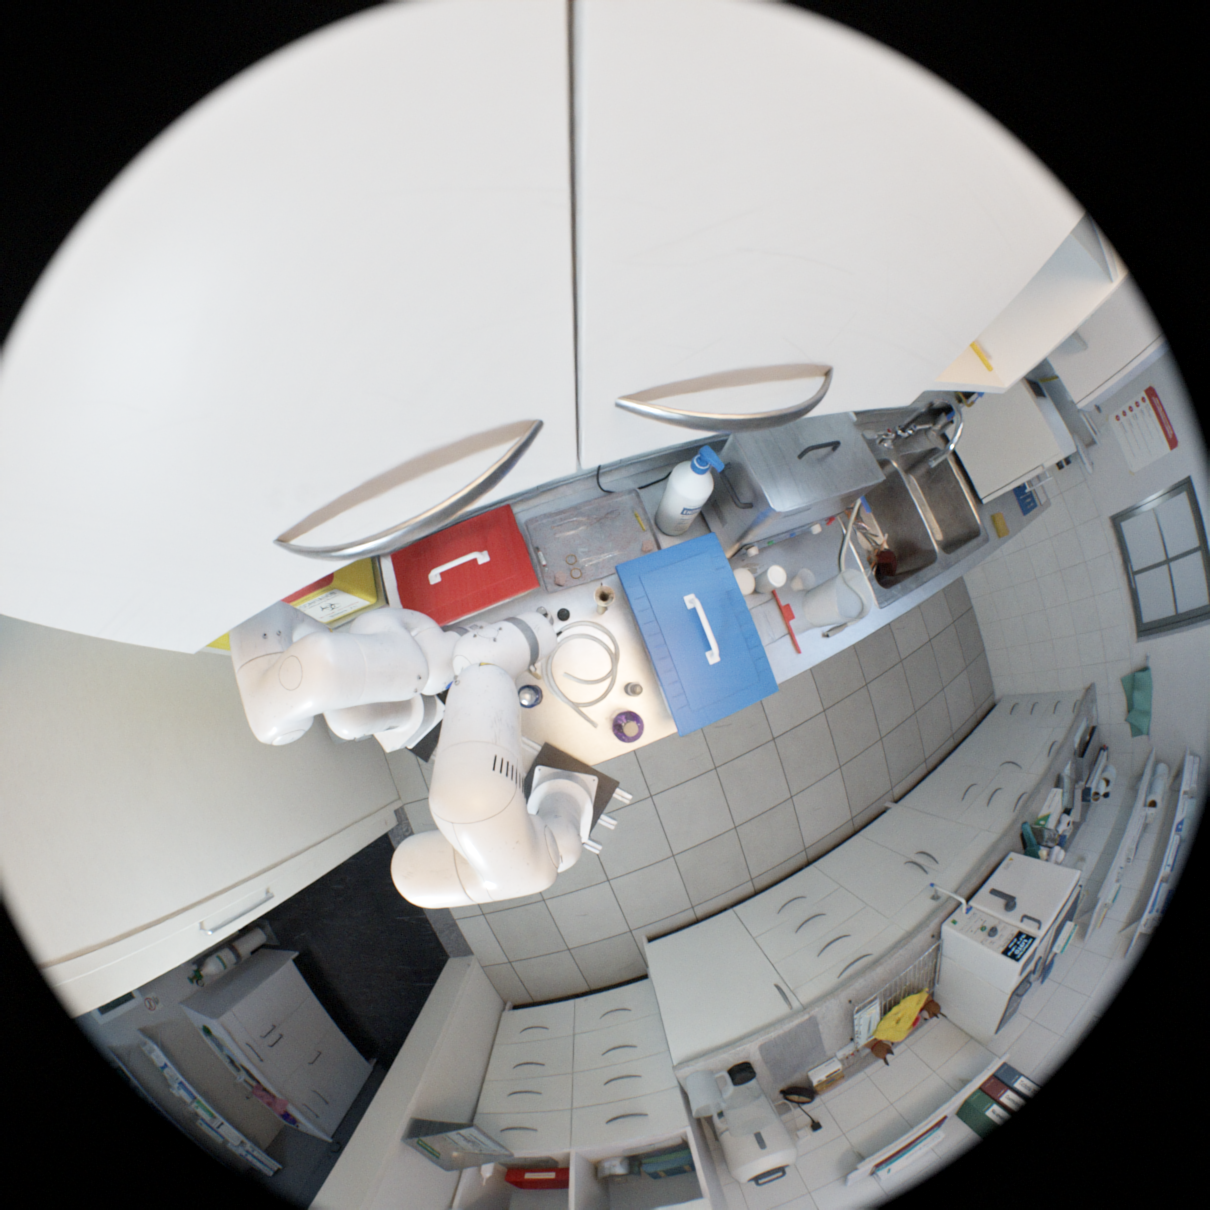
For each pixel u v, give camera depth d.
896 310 0.118
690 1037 0.744
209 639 0.194
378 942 1.428
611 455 0.212
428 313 0.086
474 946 1.450
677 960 1.187
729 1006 0.827
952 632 1.732
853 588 0.823
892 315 0.123
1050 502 0.941
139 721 0.451
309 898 1.453
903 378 0.191
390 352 0.094
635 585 0.692
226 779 0.683
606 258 0.086
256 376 0.073
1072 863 0.494
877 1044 0.494
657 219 0.073
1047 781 0.711
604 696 0.778
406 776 1.600
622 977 1.425
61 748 0.199
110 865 0.219
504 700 0.352
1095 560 0.707
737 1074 0.542
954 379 0.235
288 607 0.370
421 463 0.156
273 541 0.150
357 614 0.712
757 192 0.062
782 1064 0.574
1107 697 0.671
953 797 1.186
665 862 1.543
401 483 0.163
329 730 1.193
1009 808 0.824
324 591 0.567
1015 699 1.419
